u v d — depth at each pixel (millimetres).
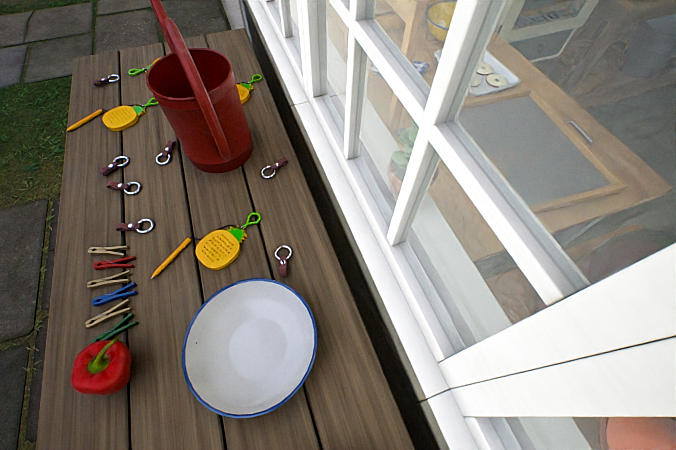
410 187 434
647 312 179
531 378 296
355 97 558
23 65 2316
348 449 482
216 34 1071
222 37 1061
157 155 789
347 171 688
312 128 797
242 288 565
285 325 570
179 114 613
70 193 728
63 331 570
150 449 482
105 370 483
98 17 2658
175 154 791
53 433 491
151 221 683
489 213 294
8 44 2450
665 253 163
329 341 563
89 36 2510
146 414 505
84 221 689
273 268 634
